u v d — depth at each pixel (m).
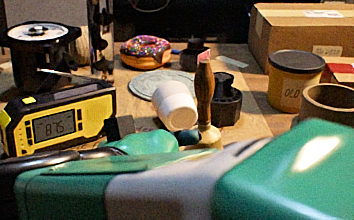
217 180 0.136
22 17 1.936
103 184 0.193
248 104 0.824
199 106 0.596
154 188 0.166
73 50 0.923
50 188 0.226
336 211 0.117
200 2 3.206
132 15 3.223
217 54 1.042
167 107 0.706
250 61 1.010
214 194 0.133
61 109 0.644
